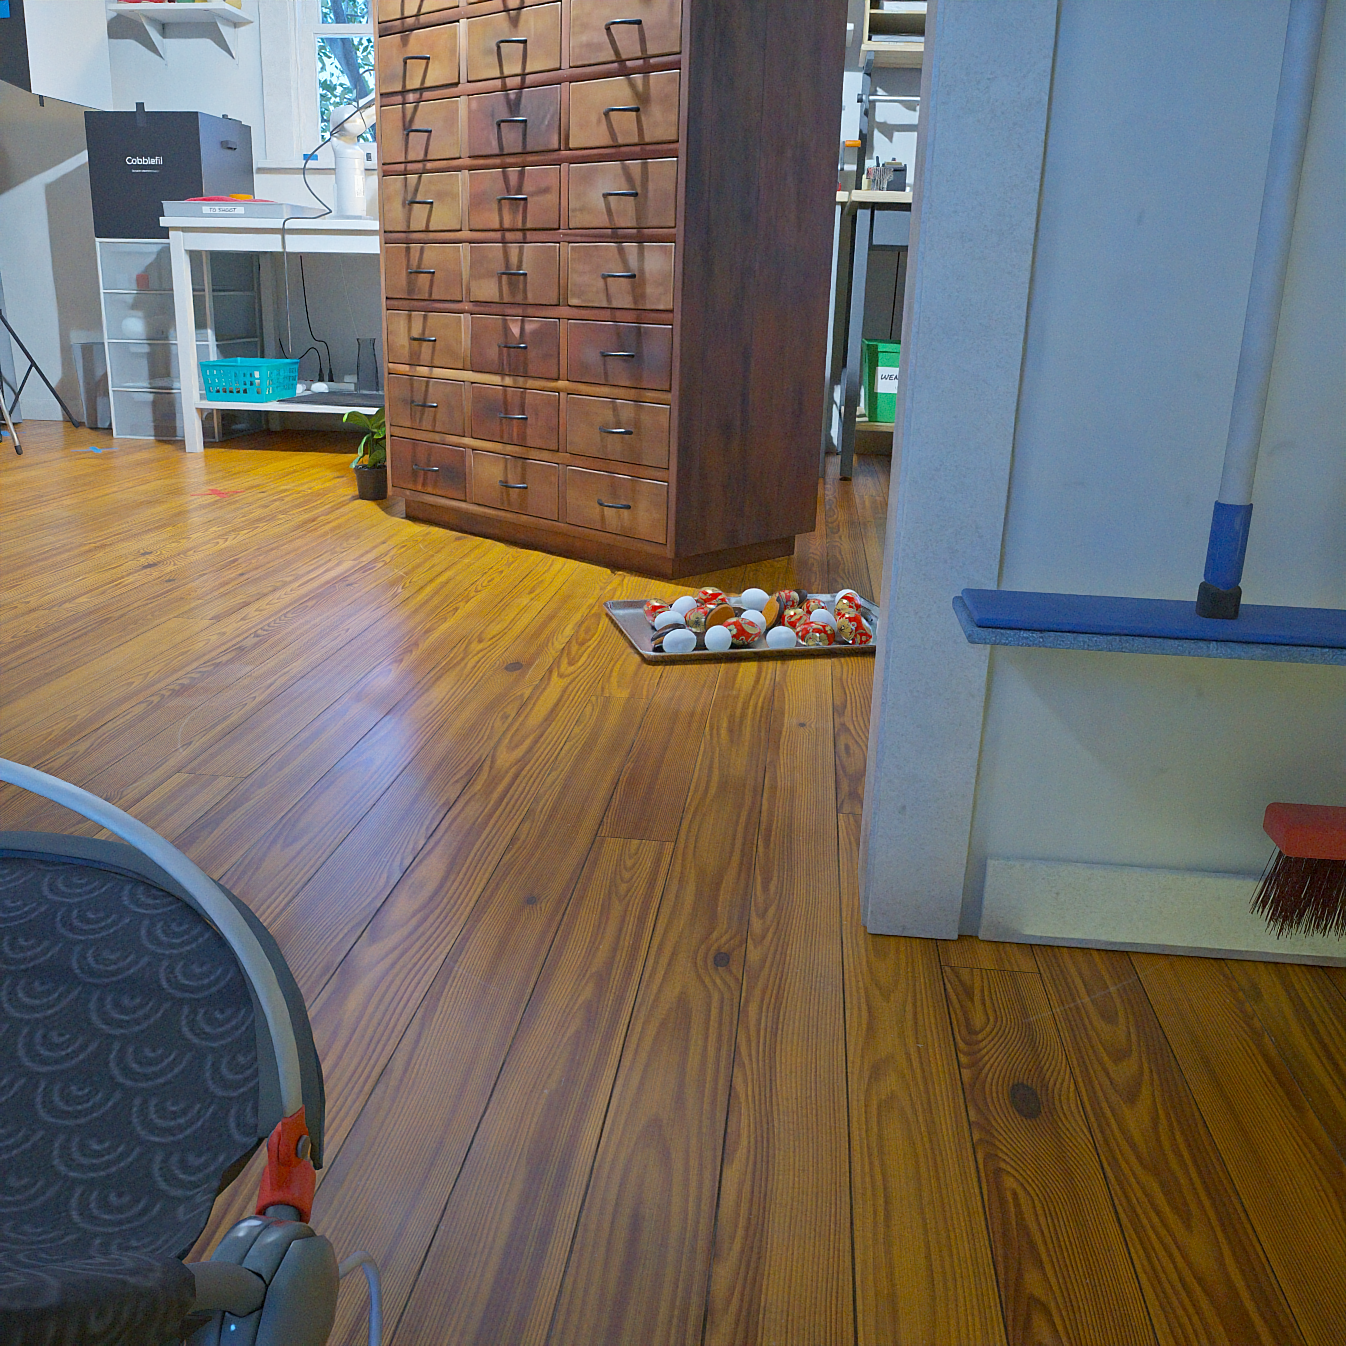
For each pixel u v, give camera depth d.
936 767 1.126
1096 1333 0.730
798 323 2.644
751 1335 0.723
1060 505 1.062
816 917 1.215
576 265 2.547
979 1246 0.797
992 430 1.034
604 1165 0.862
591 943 1.154
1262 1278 0.774
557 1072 0.963
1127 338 1.016
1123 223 0.991
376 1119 0.901
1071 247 1.001
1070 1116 0.927
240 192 4.540
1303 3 0.845
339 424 4.902
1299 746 1.099
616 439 2.568
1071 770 1.130
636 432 2.525
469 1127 0.896
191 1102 0.529
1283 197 0.880
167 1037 0.555
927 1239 0.802
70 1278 0.305
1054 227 0.998
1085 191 0.987
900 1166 0.869
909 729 1.118
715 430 2.528
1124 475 1.048
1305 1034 1.039
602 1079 0.956
